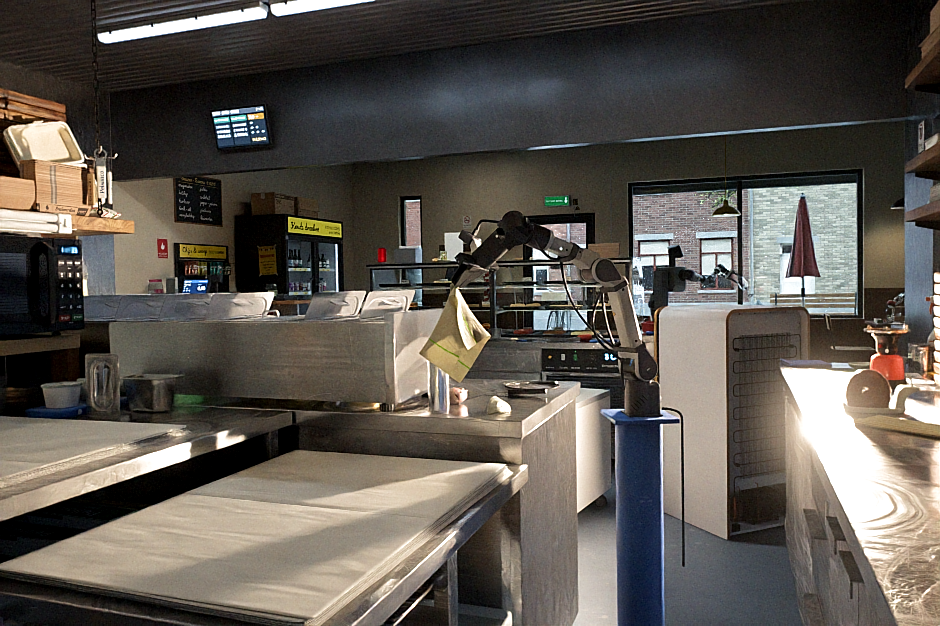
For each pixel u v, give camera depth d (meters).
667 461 3.918
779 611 2.769
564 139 5.022
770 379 3.669
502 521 1.908
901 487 1.234
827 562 1.677
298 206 8.216
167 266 6.954
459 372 1.964
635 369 1.903
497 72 5.164
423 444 1.993
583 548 3.455
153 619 1.042
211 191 7.525
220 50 5.253
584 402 3.752
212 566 1.184
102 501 1.821
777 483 3.702
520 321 9.584
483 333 1.911
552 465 2.199
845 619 1.319
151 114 6.178
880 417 1.785
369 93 5.499
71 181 2.419
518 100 5.120
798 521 2.451
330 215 9.769
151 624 1.043
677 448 3.840
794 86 4.536
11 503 1.281
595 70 4.937
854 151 8.229
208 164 6.003
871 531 1.025
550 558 2.167
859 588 1.166
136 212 6.598
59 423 1.873
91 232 2.539
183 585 1.110
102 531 1.364
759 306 3.764
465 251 9.784
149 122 6.187
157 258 6.834
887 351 2.312
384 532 1.331
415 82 5.373
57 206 2.371
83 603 1.096
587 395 3.898
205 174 6.074
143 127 6.210
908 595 0.819
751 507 3.697
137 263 6.604
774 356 3.649
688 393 3.749
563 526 2.333
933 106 3.766
